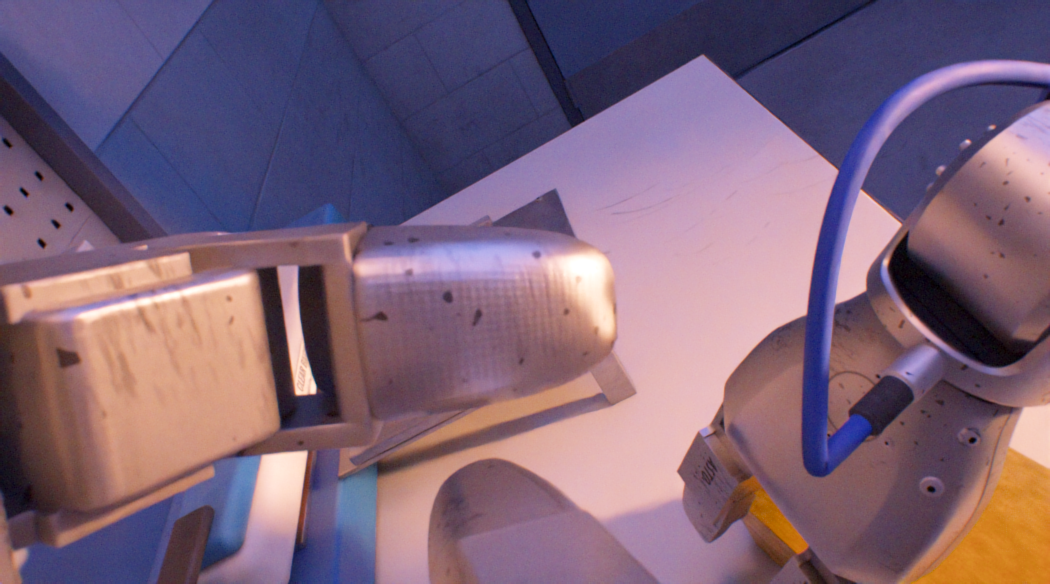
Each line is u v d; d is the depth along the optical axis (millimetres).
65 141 815
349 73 2387
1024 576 312
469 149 2836
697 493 344
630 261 681
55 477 80
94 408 78
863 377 248
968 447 232
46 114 808
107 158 958
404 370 97
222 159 1256
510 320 97
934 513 241
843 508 263
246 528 462
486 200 904
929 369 219
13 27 914
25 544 82
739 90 808
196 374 86
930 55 2351
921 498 242
